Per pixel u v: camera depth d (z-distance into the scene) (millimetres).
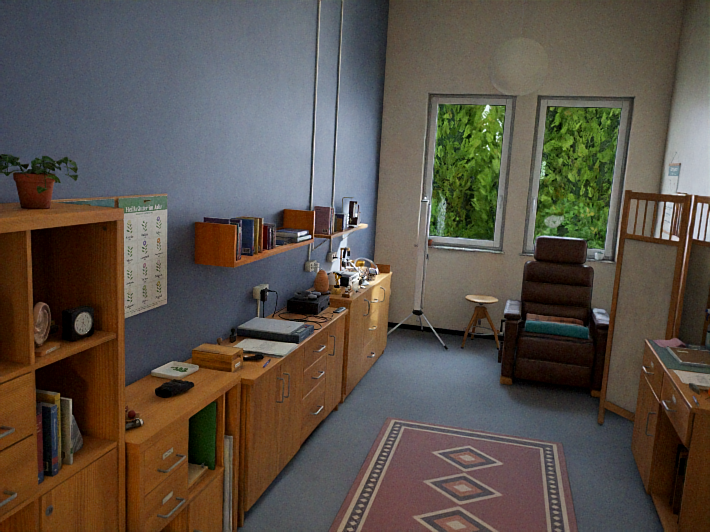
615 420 4690
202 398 2589
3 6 1925
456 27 6393
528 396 5091
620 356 4413
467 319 6792
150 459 2239
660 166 6066
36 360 1745
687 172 5053
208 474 2762
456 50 6425
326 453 3911
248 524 3114
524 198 6450
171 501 2411
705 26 4962
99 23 2340
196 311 3241
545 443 4211
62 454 1937
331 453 3914
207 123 3170
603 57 6065
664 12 5873
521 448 4115
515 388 5262
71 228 2037
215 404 2755
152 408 2462
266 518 3174
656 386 3497
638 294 4263
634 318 4297
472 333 6321
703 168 4595
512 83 4982
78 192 2314
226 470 2854
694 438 2803
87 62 2297
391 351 6119
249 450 3030
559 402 4995
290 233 4007
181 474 2465
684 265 3968
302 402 3736
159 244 2819
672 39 5887
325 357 4104
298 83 4308
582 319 5693
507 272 6604
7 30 1947
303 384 3722
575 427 4519
